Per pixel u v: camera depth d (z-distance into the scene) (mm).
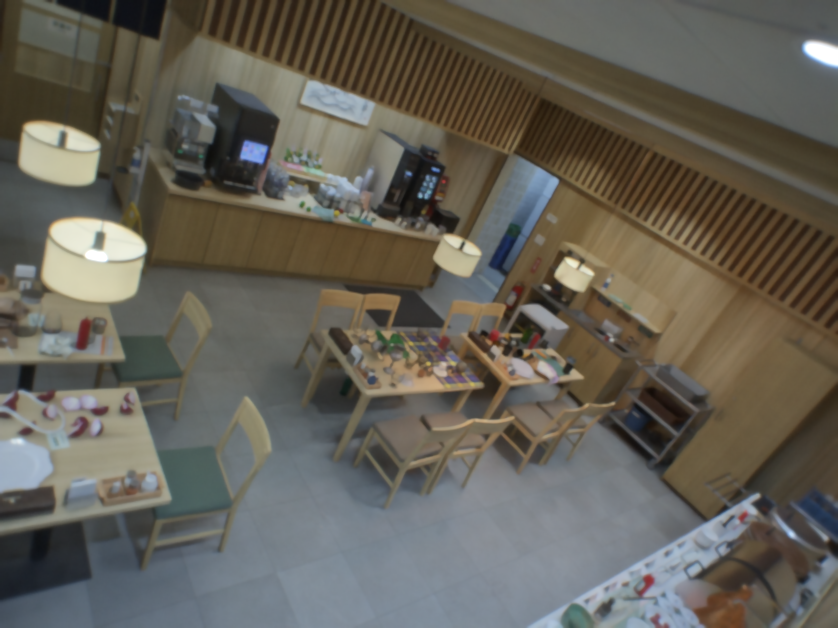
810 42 710
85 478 2215
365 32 5053
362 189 6891
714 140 1533
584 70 1841
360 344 4206
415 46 5407
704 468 5585
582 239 7281
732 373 5877
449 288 8228
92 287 1879
